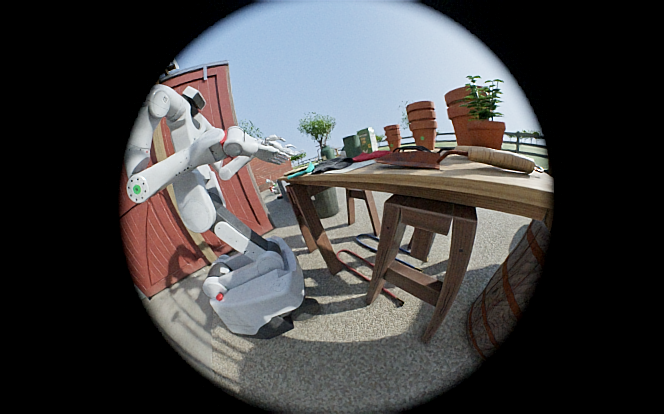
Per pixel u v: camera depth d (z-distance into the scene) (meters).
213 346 0.282
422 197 0.196
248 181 1.385
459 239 0.130
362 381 0.211
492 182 0.074
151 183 0.123
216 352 0.253
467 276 0.464
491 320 0.126
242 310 0.344
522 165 0.055
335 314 0.558
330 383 0.217
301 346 0.395
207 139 0.230
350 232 1.290
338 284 0.755
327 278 0.821
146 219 0.486
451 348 0.203
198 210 0.309
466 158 0.194
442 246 0.756
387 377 0.204
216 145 0.262
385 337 0.379
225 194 1.234
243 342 0.373
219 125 0.989
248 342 0.380
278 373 0.247
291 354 0.351
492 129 0.132
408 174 0.161
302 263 1.012
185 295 0.605
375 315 0.503
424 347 0.268
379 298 0.591
